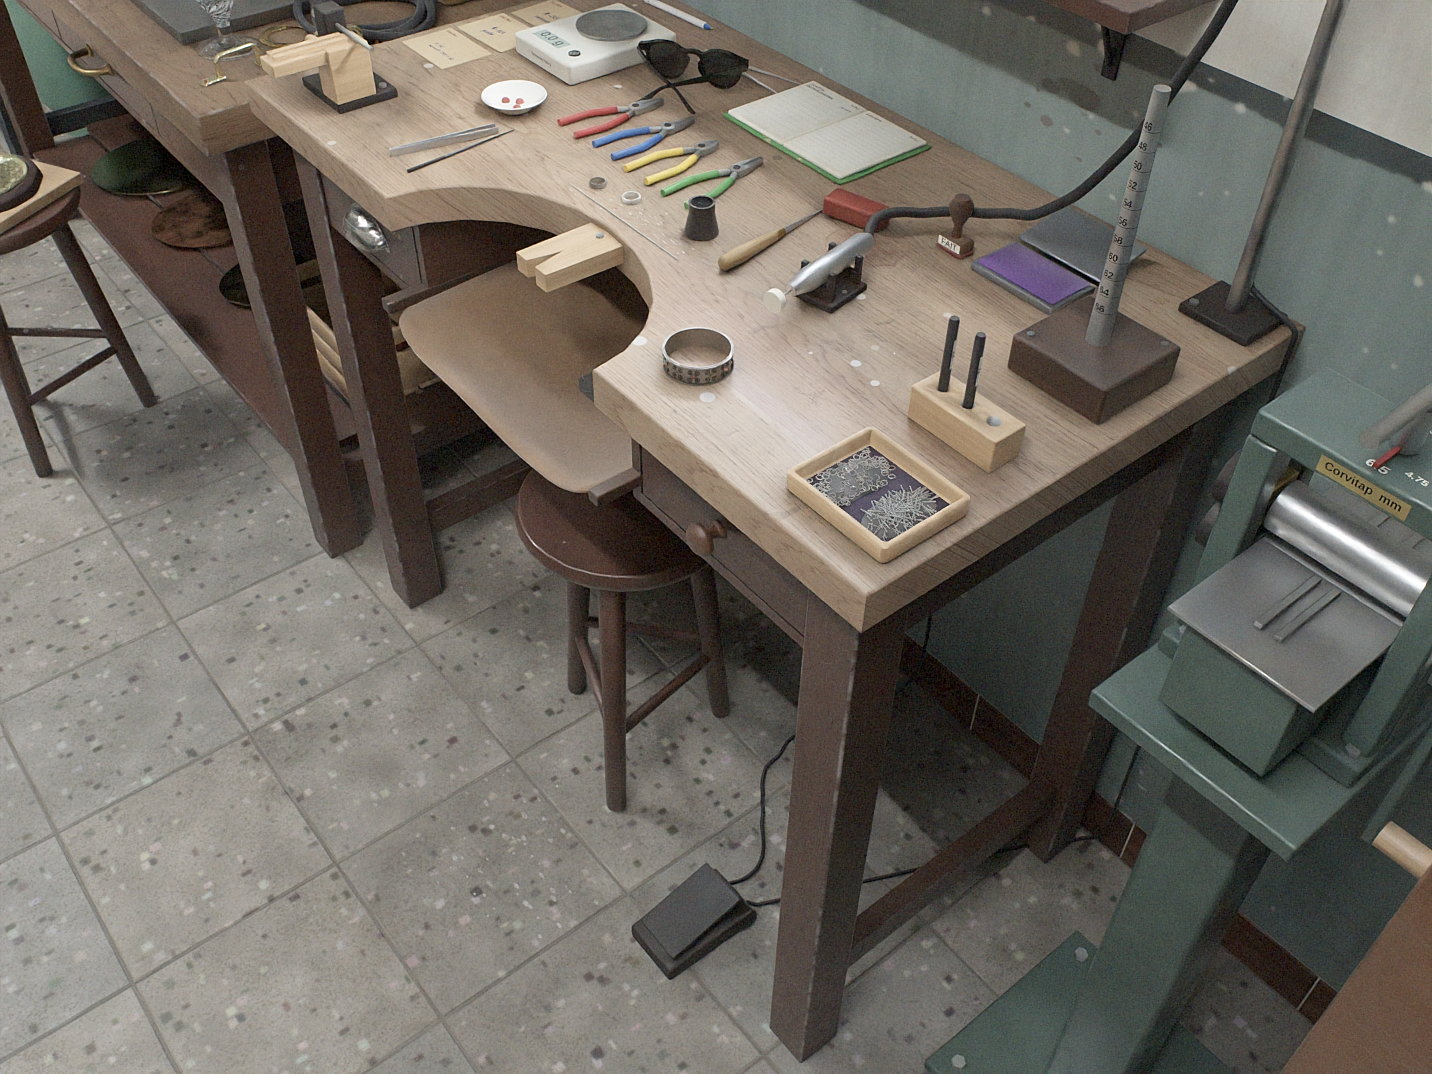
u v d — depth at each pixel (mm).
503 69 1670
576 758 2015
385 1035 1690
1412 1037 497
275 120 1606
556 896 1841
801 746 1272
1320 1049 545
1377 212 1177
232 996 1725
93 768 1986
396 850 1891
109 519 2385
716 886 1782
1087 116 1383
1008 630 1879
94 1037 1680
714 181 1468
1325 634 970
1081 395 1158
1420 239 1156
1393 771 1437
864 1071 1667
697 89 1638
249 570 2297
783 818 1942
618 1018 1713
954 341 1100
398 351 2430
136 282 2952
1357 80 1140
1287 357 1273
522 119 1570
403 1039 1687
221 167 1808
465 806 1948
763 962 1774
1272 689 954
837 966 1546
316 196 1698
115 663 2137
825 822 1303
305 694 2097
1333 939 1624
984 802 1969
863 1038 1699
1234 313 1277
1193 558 1536
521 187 1451
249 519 2392
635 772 1998
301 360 2044
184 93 1740
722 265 1324
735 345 1240
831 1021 1651
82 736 2029
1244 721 990
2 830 1903
